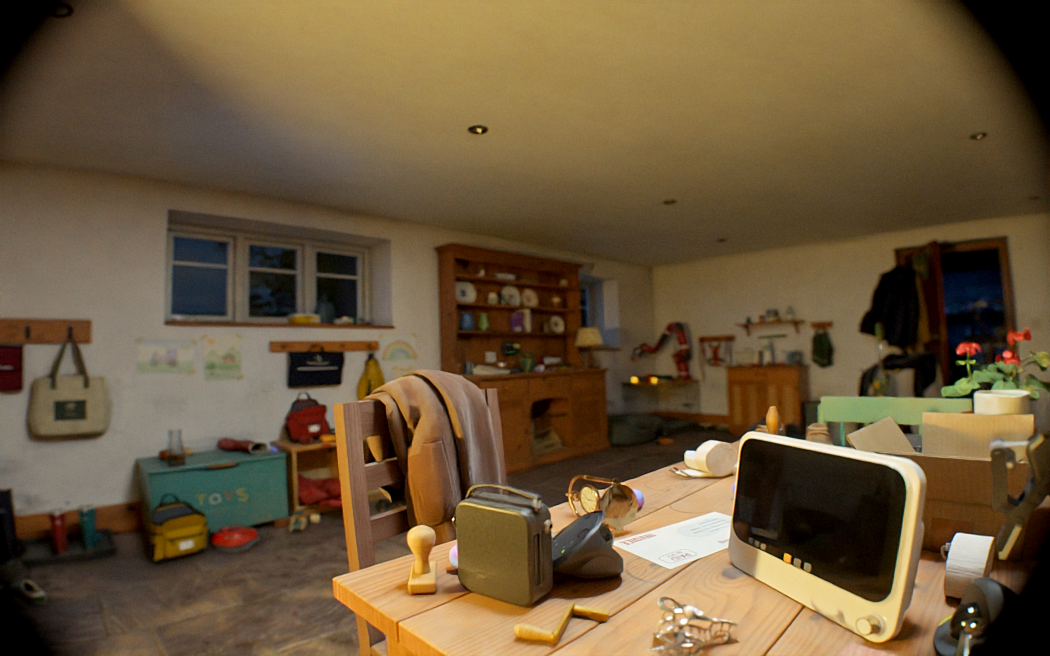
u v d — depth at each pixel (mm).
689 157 2724
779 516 518
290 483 2895
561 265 4846
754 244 5092
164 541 2132
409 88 1933
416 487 944
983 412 752
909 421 1229
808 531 477
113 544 2228
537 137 2439
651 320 6361
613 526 696
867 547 409
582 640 437
